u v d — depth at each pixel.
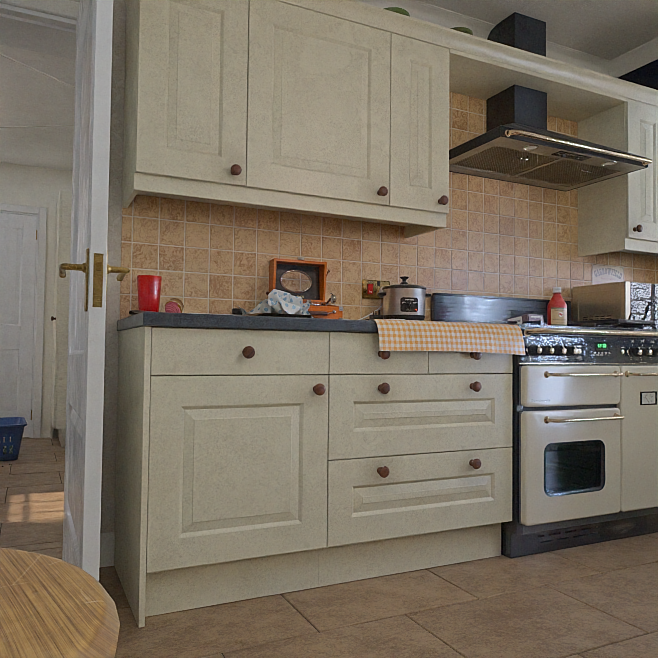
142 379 1.811
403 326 2.134
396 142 2.503
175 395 1.828
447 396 2.262
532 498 2.355
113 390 2.309
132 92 2.158
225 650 1.641
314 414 2.025
